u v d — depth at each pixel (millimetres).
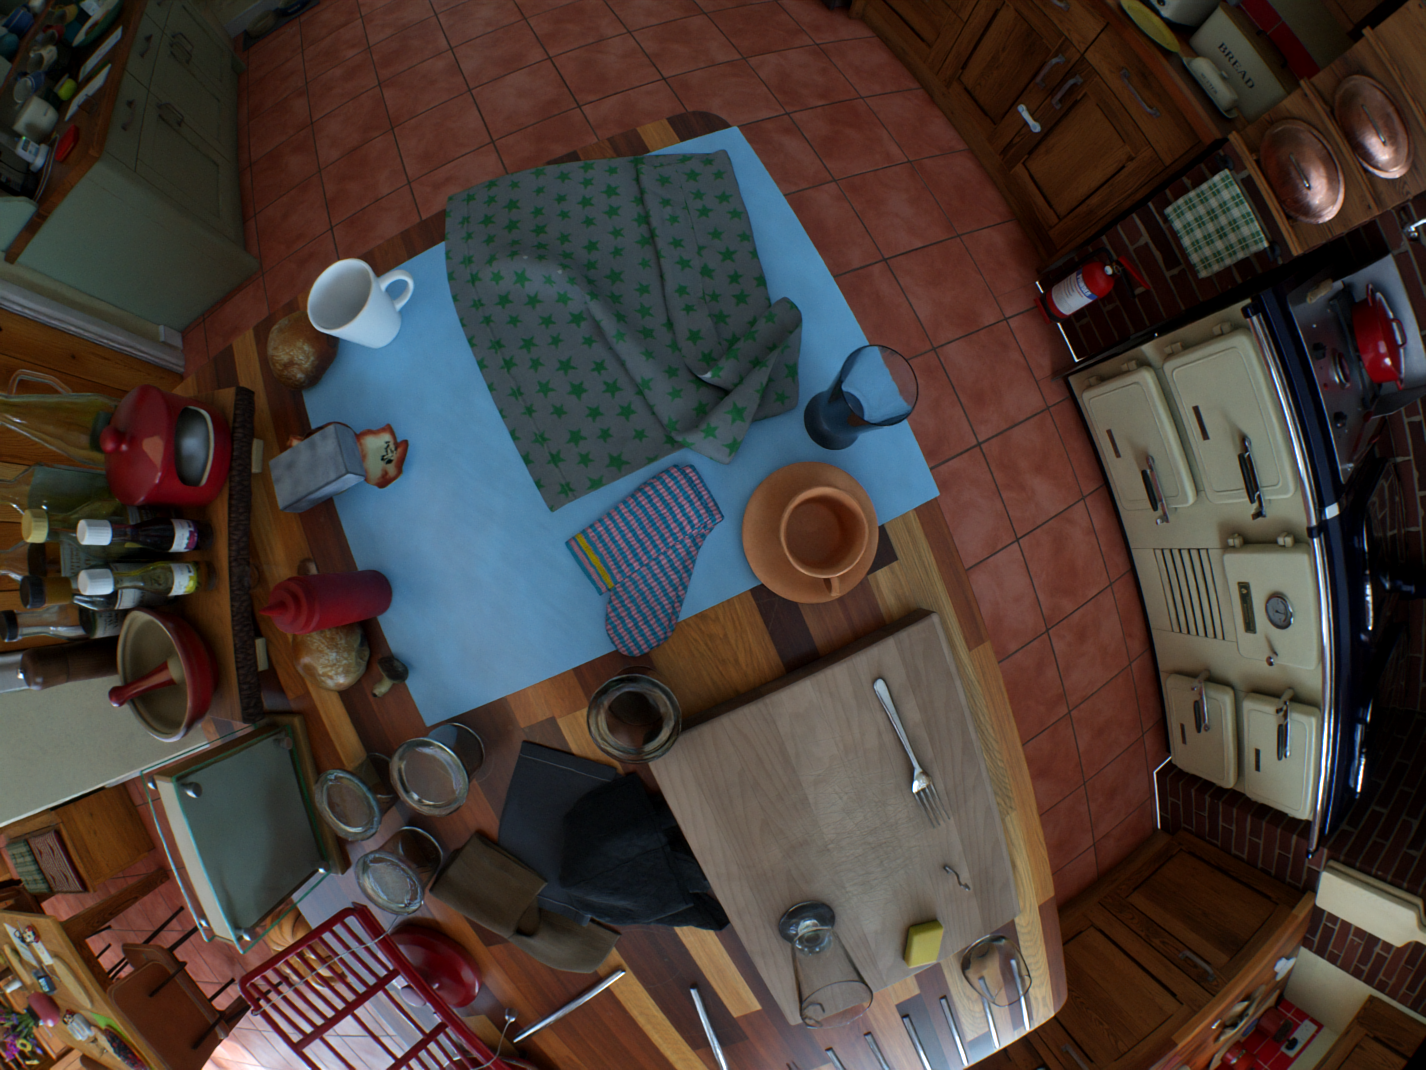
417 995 505
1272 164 506
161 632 497
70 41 642
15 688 570
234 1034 1409
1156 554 1329
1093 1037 796
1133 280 1145
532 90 1587
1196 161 775
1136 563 1440
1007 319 1548
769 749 553
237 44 1635
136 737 893
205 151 1261
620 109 1581
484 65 1596
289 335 556
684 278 609
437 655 602
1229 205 684
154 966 917
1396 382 493
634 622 596
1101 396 1297
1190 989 695
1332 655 649
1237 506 952
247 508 560
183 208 1121
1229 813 1046
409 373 617
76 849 1040
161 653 502
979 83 1290
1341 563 616
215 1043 900
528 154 1573
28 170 665
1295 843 712
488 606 605
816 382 615
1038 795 1477
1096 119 975
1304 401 639
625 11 1607
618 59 1592
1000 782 593
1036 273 1554
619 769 597
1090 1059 726
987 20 1067
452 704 600
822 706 555
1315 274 632
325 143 1586
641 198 623
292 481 526
